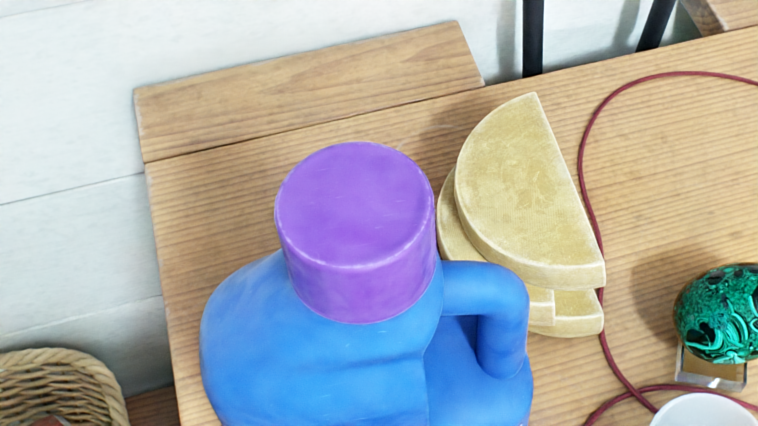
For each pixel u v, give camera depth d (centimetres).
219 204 65.4
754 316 52.3
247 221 64.6
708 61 74.0
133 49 69.0
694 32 87.8
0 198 77.3
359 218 33.5
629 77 72.9
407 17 74.9
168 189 66.1
